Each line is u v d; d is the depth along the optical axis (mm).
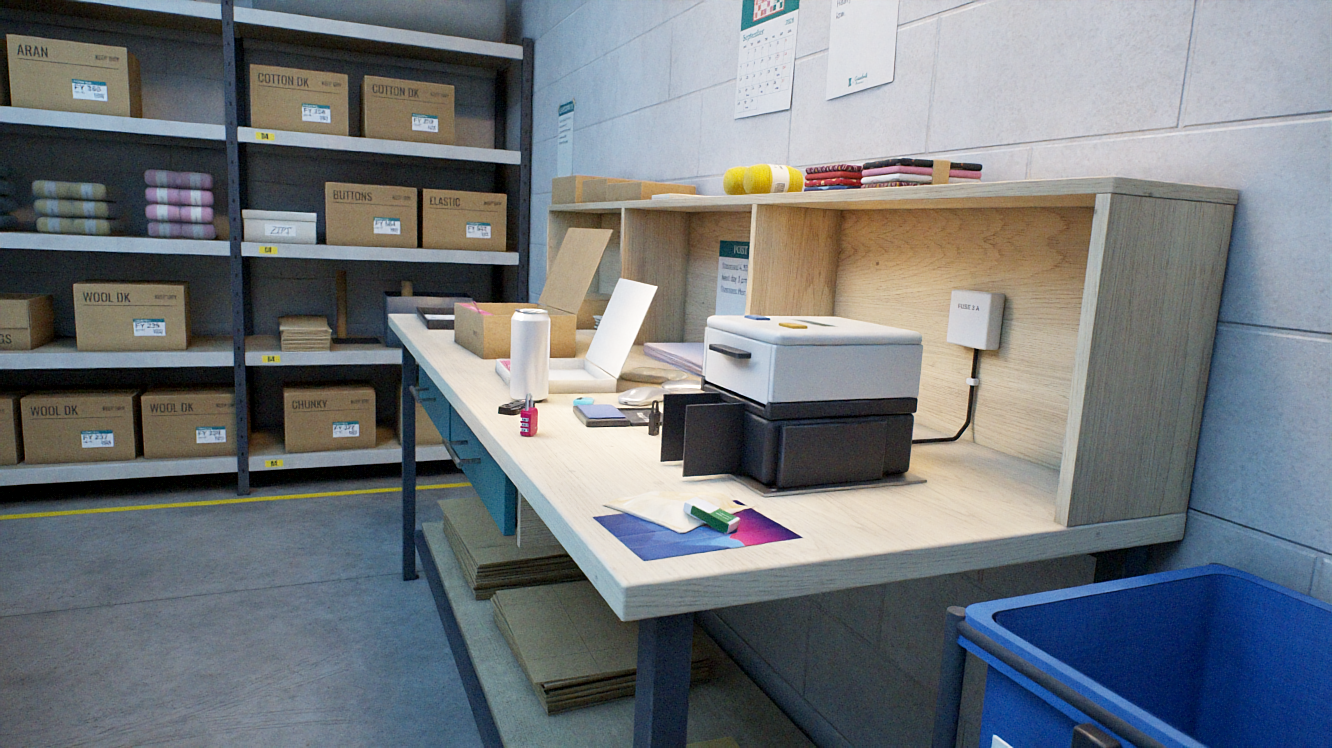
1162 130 1016
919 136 1417
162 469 3444
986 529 893
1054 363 1151
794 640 1816
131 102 3293
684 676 771
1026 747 729
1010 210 1217
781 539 829
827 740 1707
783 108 1809
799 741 1681
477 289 4429
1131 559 995
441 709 2073
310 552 3005
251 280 3998
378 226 3683
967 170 1225
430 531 2727
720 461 1029
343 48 3908
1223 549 958
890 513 930
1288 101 886
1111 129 1081
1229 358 948
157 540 3044
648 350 2046
